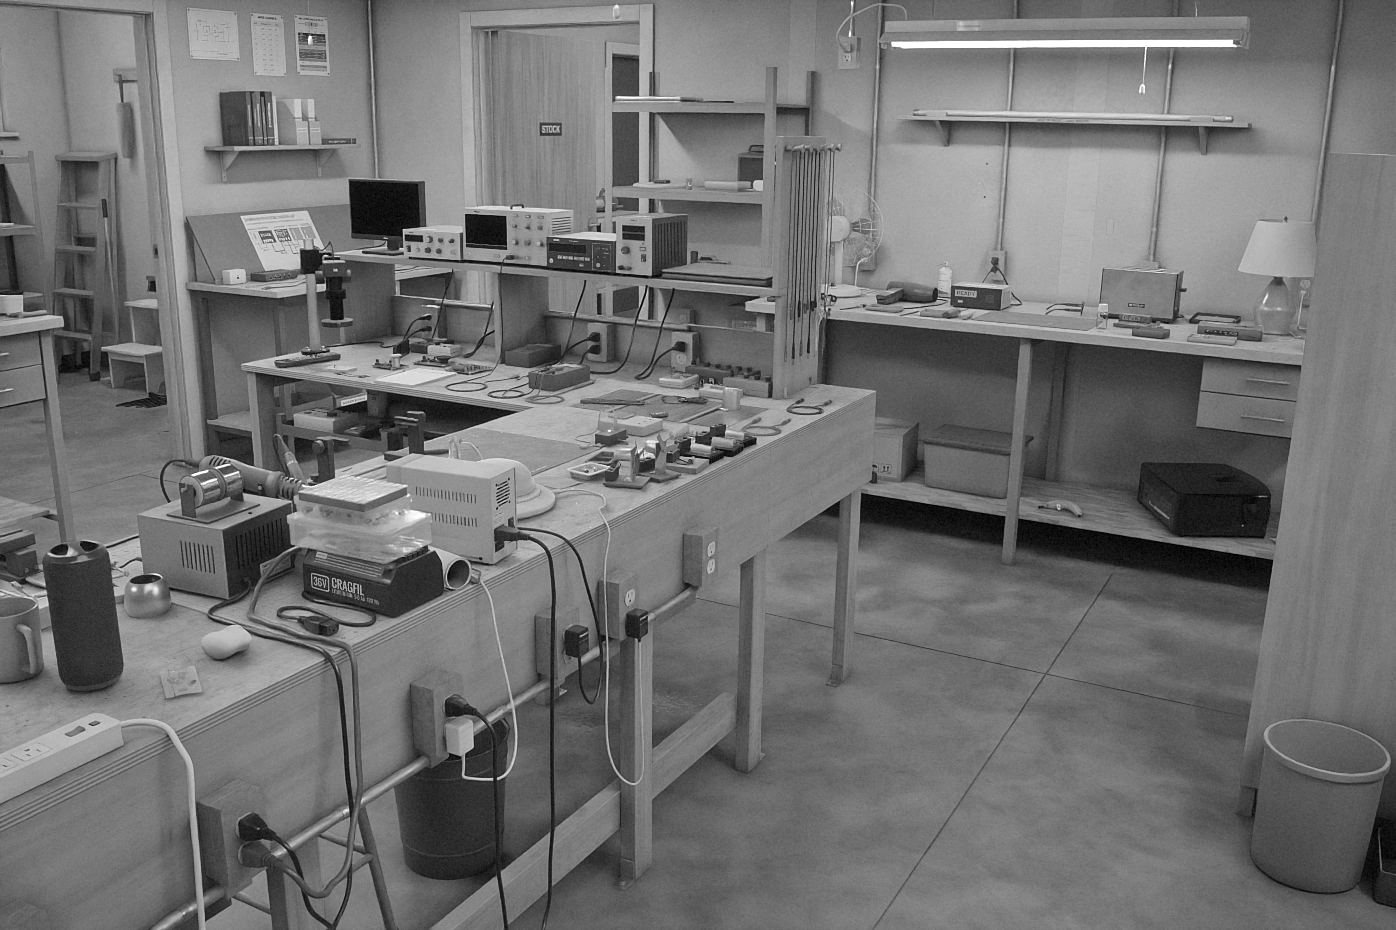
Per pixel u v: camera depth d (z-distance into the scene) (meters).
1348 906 2.590
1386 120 4.255
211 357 5.676
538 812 2.932
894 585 4.413
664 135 5.658
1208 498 4.352
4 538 1.959
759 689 3.107
